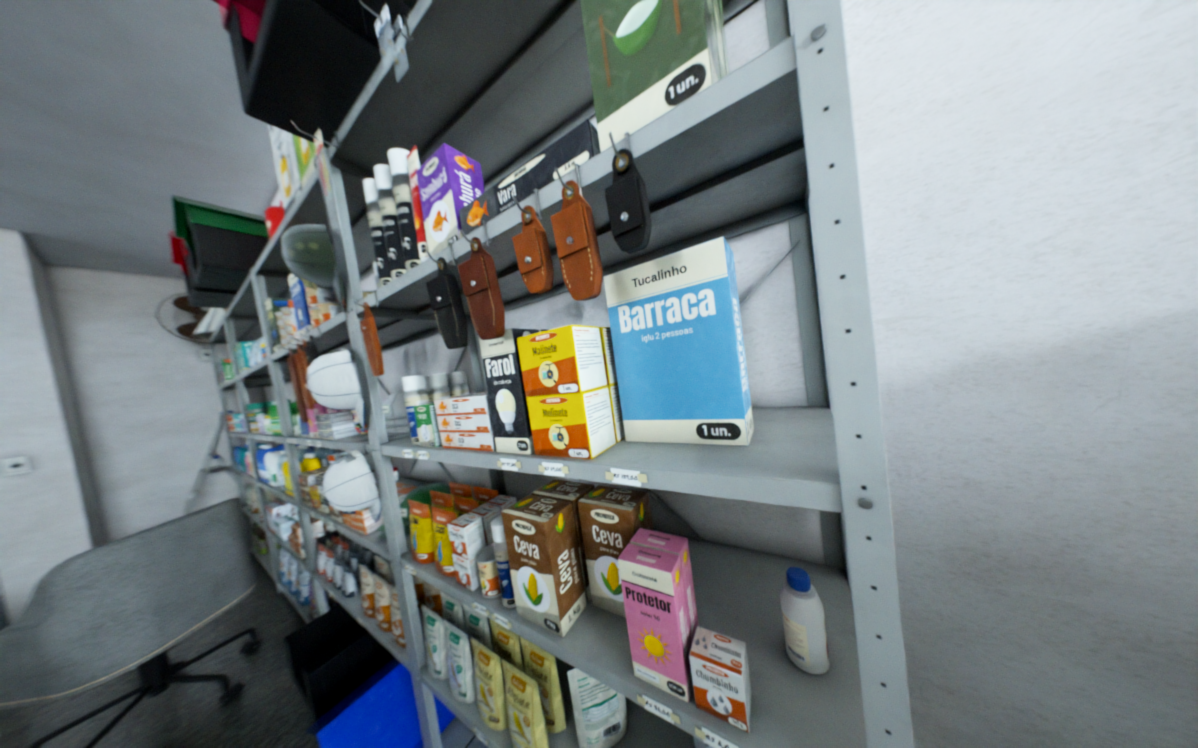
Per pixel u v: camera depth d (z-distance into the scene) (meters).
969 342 0.489
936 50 0.472
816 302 0.587
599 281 0.376
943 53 0.469
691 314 0.445
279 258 1.383
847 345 0.265
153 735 1.287
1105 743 0.461
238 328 2.415
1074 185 0.419
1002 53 0.439
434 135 0.826
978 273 0.475
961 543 0.521
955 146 0.473
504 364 0.544
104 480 2.640
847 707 0.387
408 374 1.541
